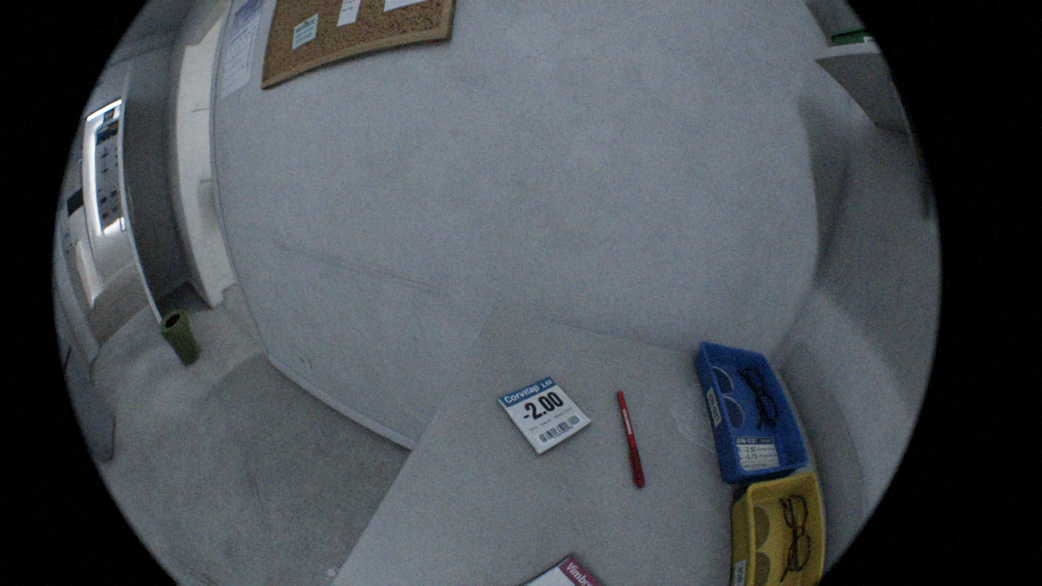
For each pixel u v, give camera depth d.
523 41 0.324
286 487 0.683
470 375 0.347
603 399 0.326
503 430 0.280
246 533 0.399
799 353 0.303
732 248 0.360
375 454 0.958
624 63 0.299
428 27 0.334
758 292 0.368
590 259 0.453
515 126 0.393
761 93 0.229
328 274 0.676
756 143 0.273
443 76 0.381
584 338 0.434
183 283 1.579
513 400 0.311
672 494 0.197
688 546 0.135
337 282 0.677
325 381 1.014
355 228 0.575
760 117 0.250
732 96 0.257
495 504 0.202
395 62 0.385
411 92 0.407
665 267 0.417
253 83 0.474
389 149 0.468
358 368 0.843
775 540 0.081
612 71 0.311
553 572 0.135
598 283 0.467
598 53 0.303
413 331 0.661
